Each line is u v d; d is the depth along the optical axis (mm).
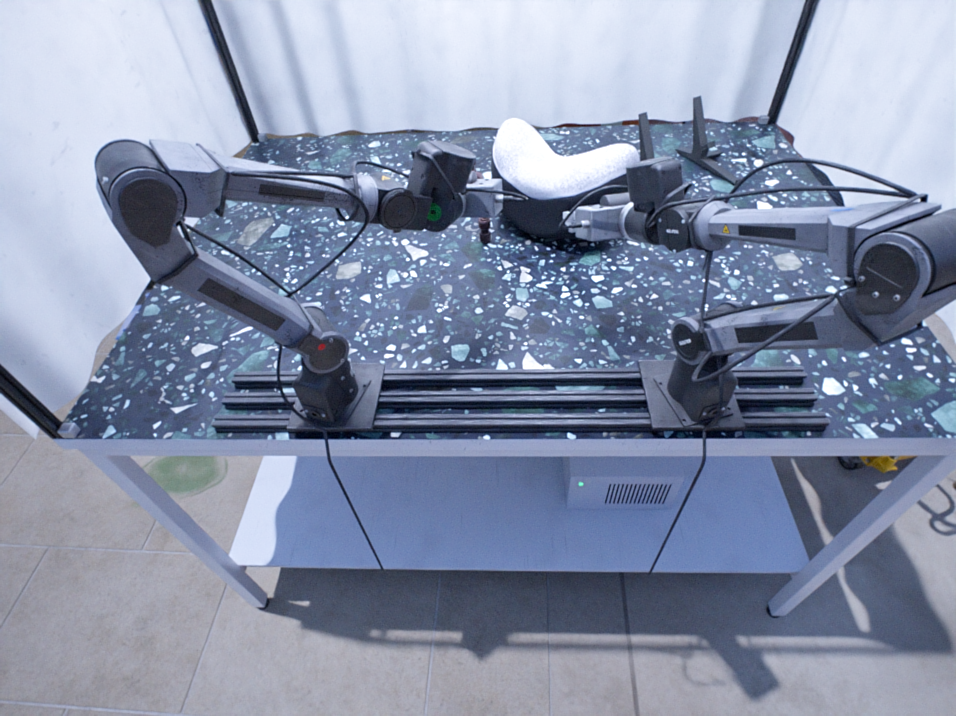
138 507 1679
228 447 823
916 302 401
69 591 1509
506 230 1135
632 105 1429
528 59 1347
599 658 1329
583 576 1467
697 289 979
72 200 890
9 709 1315
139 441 819
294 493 1426
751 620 1368
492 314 962
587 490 1282
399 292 1016
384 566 1281
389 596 1458
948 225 401
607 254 1062
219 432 816
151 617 1450
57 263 868
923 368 828
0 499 1723
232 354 928
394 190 642
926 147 900
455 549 1301
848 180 1138
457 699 1286
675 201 681
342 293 1023
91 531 1631
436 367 883
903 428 758
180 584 1508
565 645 1353
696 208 638
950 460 804
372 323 962
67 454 1830
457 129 1462
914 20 937
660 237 683
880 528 977
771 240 533
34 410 773
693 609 1394
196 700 1311
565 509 1356
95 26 928
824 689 1257
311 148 1440
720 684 1277
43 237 839
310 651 1374
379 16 1282
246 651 1381
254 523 1374
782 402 789
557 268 1040
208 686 1331
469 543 1309
